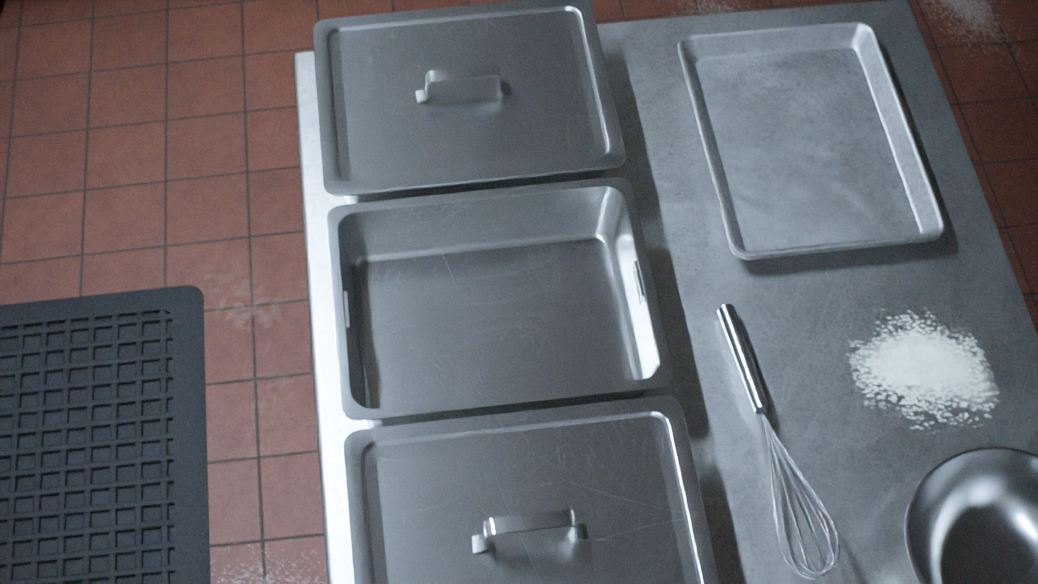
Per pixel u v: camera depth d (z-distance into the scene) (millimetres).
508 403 1555
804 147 1830
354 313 1675
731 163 1816
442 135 1761
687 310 1699
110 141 3045
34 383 2720
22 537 2539
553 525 1446
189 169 3002
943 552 1526
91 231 2917
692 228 1763
